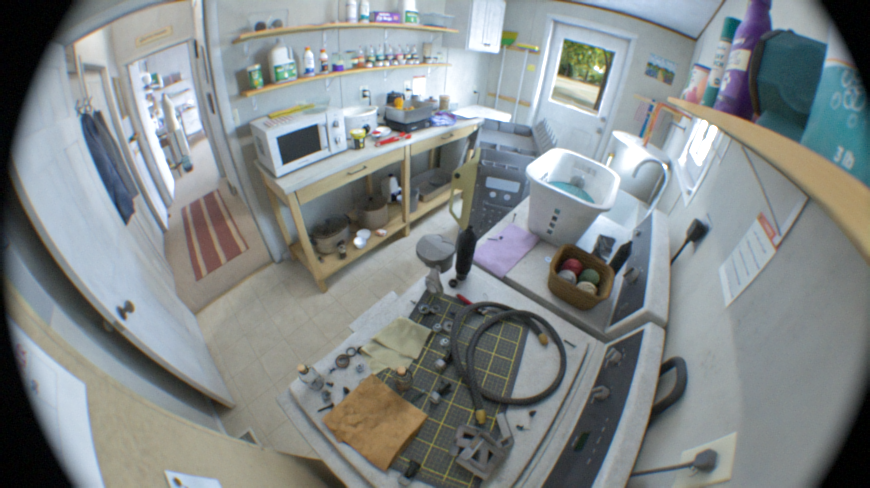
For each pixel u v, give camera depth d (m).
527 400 0.495
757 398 0.162
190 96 4.217
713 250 0.510
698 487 0.157
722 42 0.225
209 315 1.453
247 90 1.099
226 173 2.911
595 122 2.496
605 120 2.404
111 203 0.660
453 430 0.454
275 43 1.084
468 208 1.571
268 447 0.948
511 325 0.655
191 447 0.155
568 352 0.602
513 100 2.852
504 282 0.843
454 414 0.480
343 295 1.776
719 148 0.638
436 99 2.243
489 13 1.900
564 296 0.740
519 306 0.705
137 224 1.189
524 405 0.501
